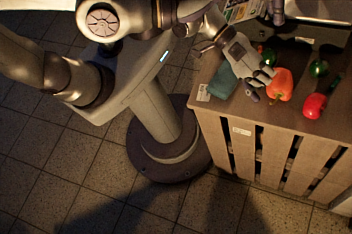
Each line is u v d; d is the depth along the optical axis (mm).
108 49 1012
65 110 2013
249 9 892
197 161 1606
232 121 927
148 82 1022
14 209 1792
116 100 955
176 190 1615
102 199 1690
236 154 1212
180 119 1628
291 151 1164
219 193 1557
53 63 786
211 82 906
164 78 1936
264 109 856
